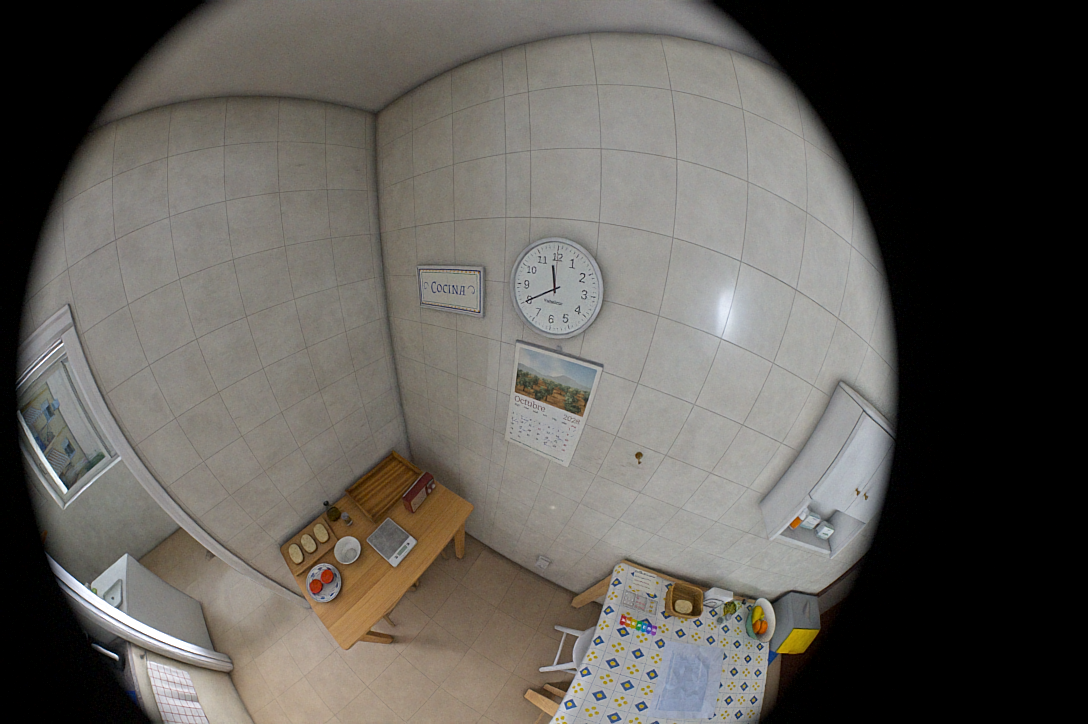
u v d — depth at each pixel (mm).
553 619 1061
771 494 273
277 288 659
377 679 737
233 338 571
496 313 770
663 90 157
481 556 1529
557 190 476
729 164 159
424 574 1410
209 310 472
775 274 184
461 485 1402
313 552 857
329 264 799
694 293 369
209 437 545
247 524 702
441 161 612
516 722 501
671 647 358
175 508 403
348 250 844
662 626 458
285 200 552
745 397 335
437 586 1334
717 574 461
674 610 478
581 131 351
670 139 230
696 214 285
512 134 452
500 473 1114
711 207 249
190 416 474
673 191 297
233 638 627
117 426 216
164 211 225
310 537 914
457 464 1320
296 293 728
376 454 1352
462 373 989
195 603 641
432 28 205
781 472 251
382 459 1409
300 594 998
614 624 551
